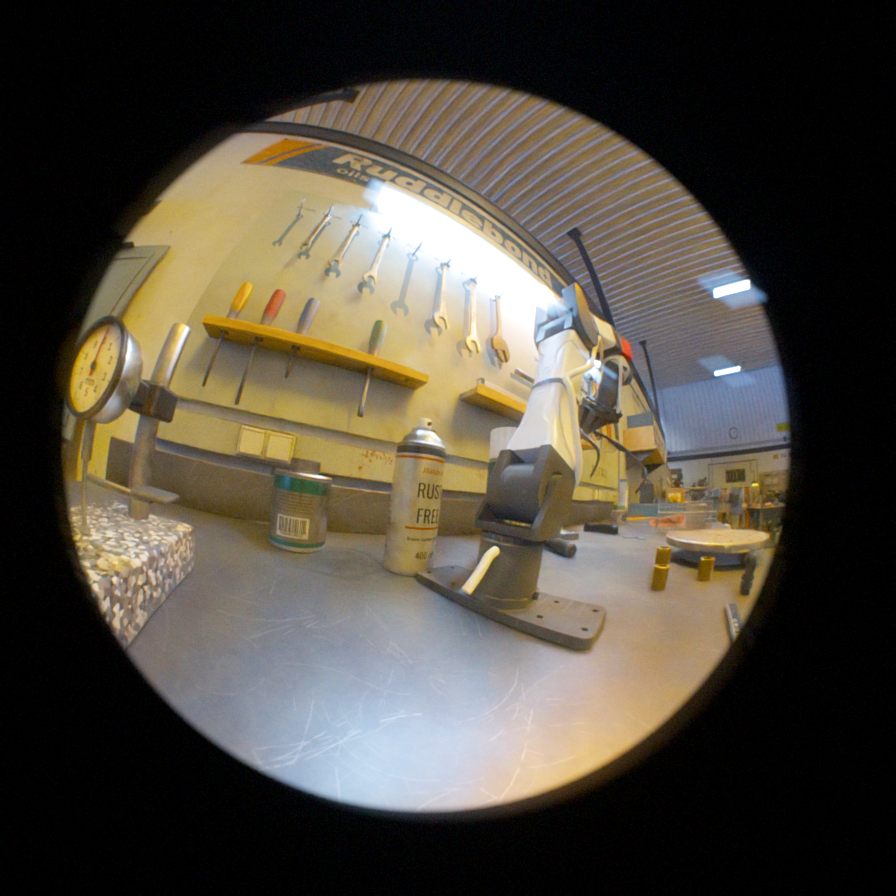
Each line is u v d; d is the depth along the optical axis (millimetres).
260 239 377
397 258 584
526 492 197
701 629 64
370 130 1339
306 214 439
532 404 258
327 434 483
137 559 55
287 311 426
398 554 266
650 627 103
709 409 4666
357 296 514
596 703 53
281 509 269
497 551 185
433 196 740
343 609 159
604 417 460
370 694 74
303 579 196
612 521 803
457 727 56
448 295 666
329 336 474
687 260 1840
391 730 53
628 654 83
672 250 1895
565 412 237
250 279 376
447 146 1656
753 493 2509
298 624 121
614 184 1409
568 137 975
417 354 586
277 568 202
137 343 64
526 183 2070
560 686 75
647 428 1366
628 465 1532
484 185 2298
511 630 147
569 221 2523
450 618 168
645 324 4141
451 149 1700
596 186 1616
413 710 67
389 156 627
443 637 138
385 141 1562
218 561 165
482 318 731
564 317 288
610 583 220
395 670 97
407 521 272
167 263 252
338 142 493
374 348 475
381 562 300
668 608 118
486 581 187
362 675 88
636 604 149
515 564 178
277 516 269
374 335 477
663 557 243
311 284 454
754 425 2804
